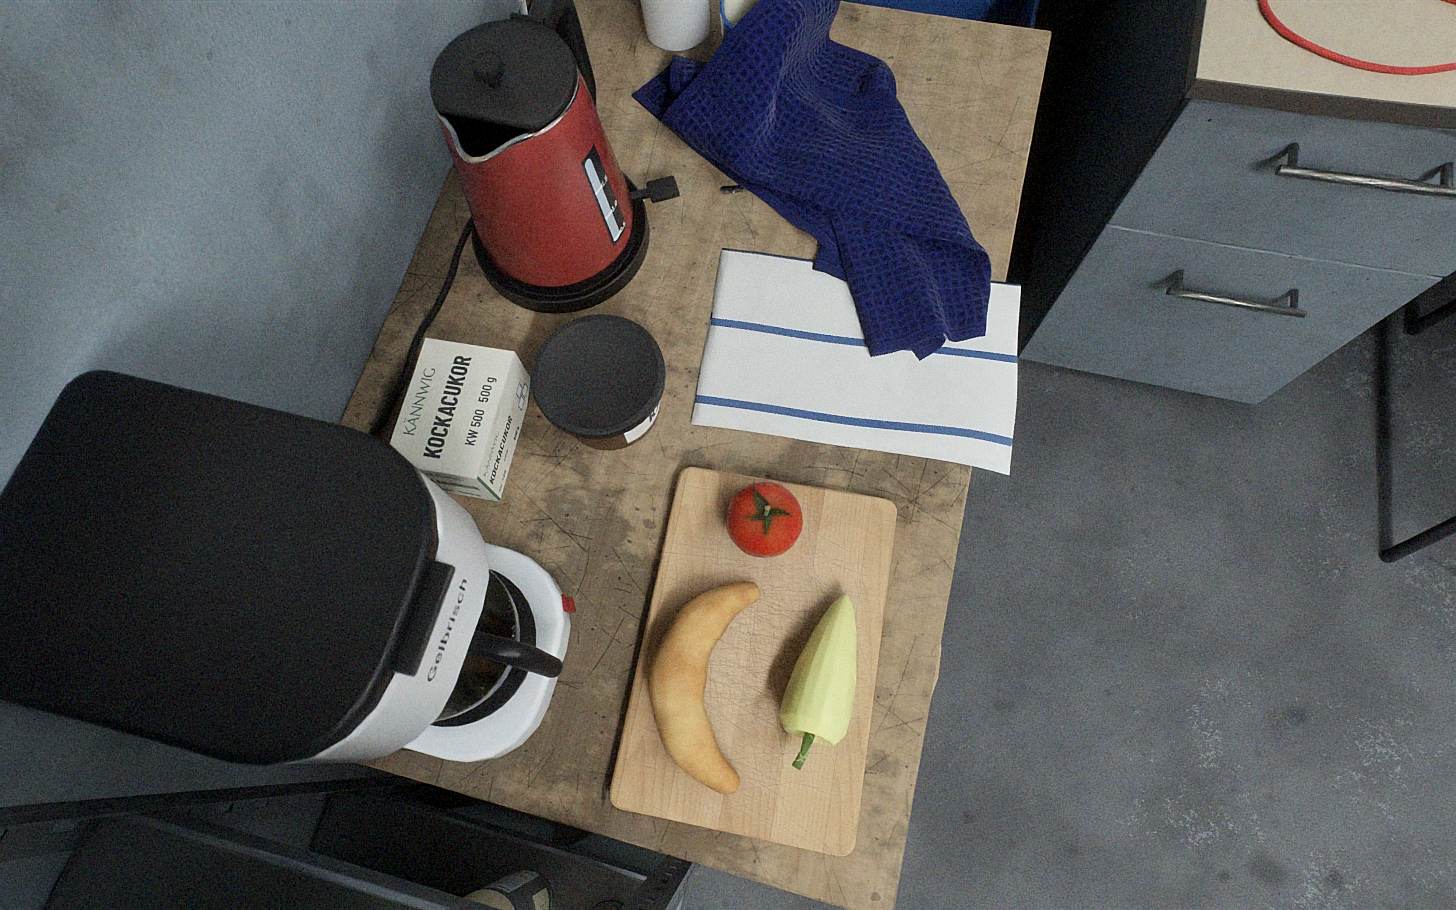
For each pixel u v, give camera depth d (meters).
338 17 0.685
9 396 0.494
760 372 0.796
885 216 0.824
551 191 0.698
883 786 0.672
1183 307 1.265
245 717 0.406
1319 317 1.211
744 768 0.667
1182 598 1.429
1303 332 1.251
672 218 0.864
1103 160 1.230
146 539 0.439
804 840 0.648
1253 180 1.010
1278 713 1.362
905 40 0.923
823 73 0.911
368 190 0.773
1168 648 1.404
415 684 0.456
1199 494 1.488
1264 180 1.006
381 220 0.803
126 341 0.559
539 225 0.727
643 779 0.669
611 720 0.701
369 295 0.812
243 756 0.401
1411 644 1.387
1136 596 1.435
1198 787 1.332
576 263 0.782
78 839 0.620
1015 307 0.804
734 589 0.691
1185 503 1.484
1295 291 1.166
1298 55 0.872
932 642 0.707
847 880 0.651
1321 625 1.403
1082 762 1.353
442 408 0.731
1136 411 1.546
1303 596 1.420
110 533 0.442
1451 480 1.472
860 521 0.729
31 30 0.463
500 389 0.734
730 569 0.722
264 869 0.604
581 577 0.743
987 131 0.877
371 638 0.415
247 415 0.460
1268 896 1.279
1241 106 0.921
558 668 0.624
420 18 0.793
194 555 0.435
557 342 0.742
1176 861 1.300
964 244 0.801
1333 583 1.425
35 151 0.477
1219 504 1.480
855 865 0.654
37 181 0.482
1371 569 1.429
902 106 0.894
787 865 0.657
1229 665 1.390
